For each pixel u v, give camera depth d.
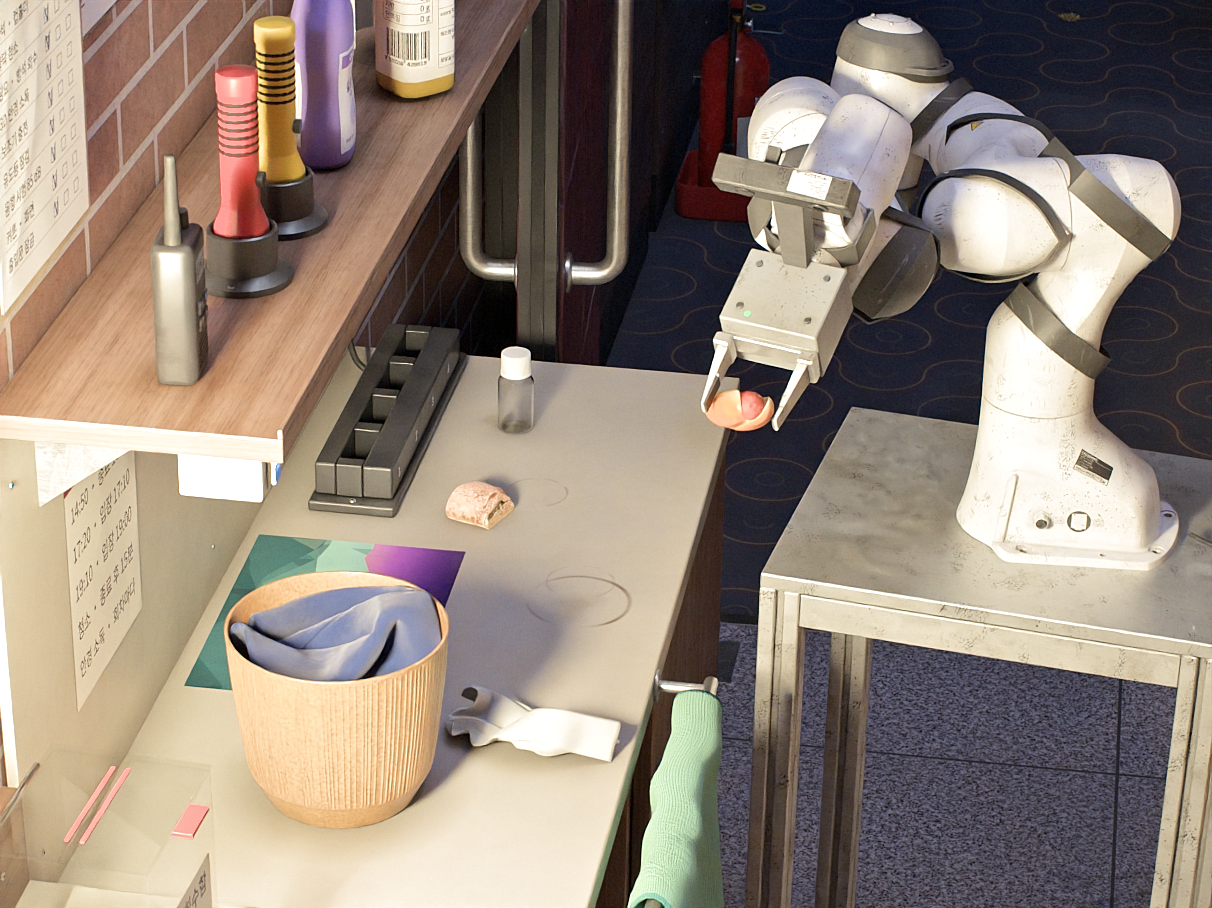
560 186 3.691
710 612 3.523
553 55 3.584
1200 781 3.031
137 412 2.368
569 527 3.185
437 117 2.923
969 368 5.631
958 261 2.991
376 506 3.194
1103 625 2.995
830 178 2.679
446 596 3.055
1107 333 5.775
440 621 2.710
